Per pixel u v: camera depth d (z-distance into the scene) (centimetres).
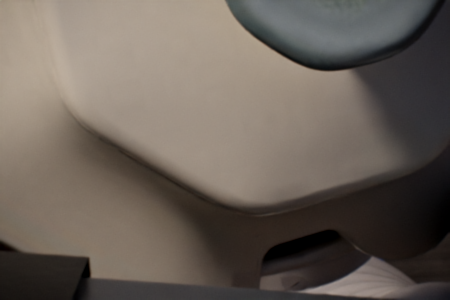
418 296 32.8
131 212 14.8
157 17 12.4
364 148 13.3
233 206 13.2
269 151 13.0
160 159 12.8
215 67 12.6
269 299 5.7
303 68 12.8
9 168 14.6
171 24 12.4
